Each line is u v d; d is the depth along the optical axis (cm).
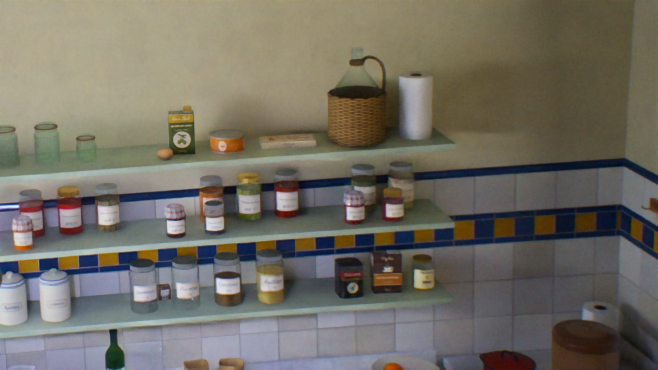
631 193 434.8
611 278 449.7
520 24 423.1
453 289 446.4
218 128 424.6
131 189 428.0
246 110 423.7
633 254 437.3
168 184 428.6
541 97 430.6
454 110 429.5
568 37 425.7
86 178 425.7
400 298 420.0
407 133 411.9
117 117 420.8
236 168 429.0
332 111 408.1
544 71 428.2
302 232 408.5
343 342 448.7
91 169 397.8
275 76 421.3
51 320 414.5
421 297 420.0
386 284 423.9
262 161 400.7
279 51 419.1
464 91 427.9
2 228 427.4
